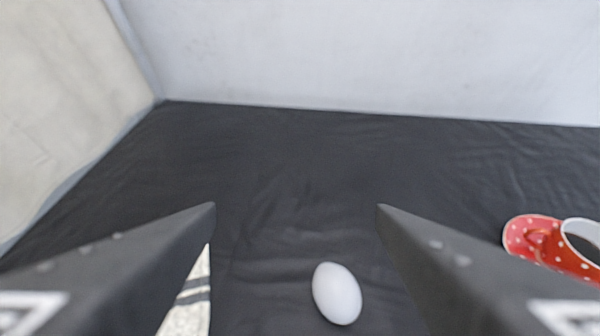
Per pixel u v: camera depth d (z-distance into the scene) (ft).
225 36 2.255
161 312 0.223
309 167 1.755
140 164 1.857
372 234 1.372
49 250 1.393
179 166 1.822
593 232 1.118
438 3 1.797
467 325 0.172
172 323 1.073
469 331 0.170
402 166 1.722
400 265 0.282
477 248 0.225
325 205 1.522
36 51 1.500
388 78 2.282
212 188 1.659
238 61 2.418
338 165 1.756
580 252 1.107
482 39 1.917
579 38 1.805
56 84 1.614
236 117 2.236
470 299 0.171
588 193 1.497
